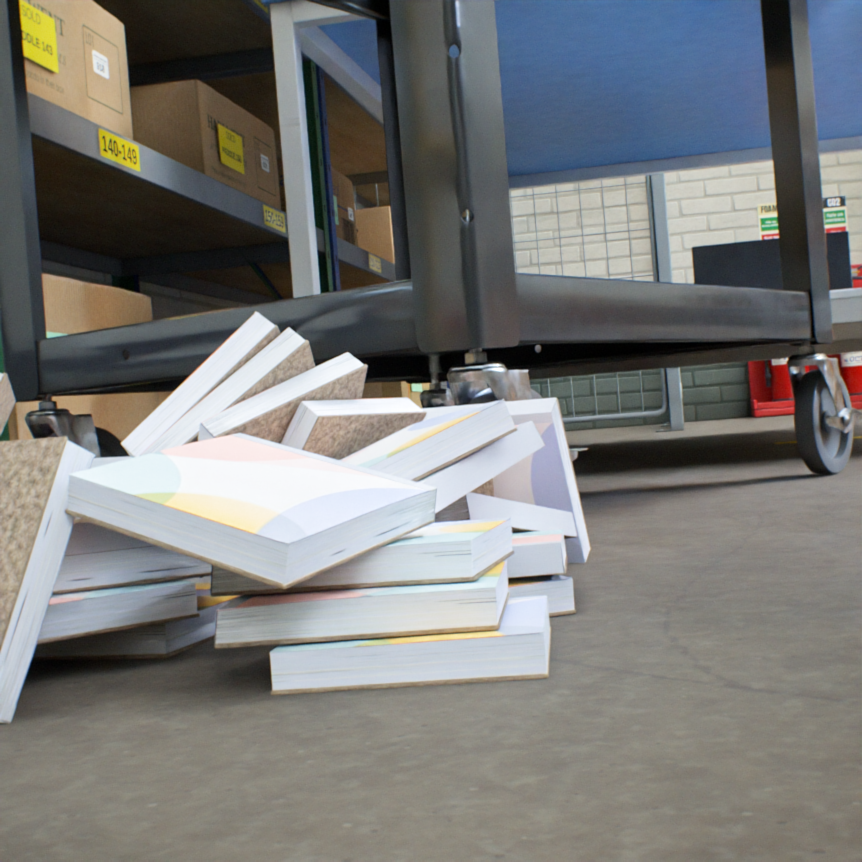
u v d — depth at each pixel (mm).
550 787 342
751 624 561
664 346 1598
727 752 362
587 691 454
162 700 498
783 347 3447
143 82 2970
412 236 980
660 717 408
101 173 2027
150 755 412
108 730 453
